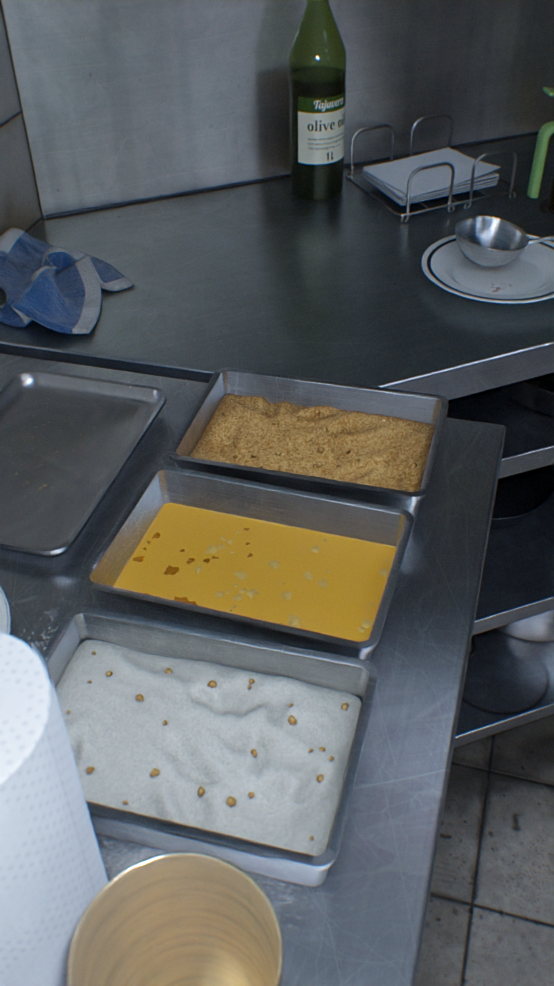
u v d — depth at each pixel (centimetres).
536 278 117.0
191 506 84.4
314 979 53.9
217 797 60.5
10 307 111.9
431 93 146.1
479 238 121.9
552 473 156.7
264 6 129.4
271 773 61.9
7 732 38.6
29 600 77.4
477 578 78.0
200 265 123.2
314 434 90.6
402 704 68.4
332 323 110.8
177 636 68.7
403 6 136.3
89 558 81.0
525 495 158.8
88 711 66.2
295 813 59.5
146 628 69.1
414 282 118.1
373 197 136.0
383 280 118.7
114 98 129.6
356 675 66.0
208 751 63.0
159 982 46.3
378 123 146.0
